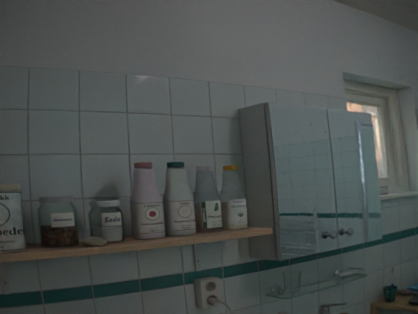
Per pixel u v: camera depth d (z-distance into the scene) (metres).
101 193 1.312
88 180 1.294
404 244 2.138
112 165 1.341
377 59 2.180
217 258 1.509
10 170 1.170
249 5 1.727
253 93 1.676
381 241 2.025
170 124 1.467
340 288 1.837
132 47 1.419
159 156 1.432
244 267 1.567
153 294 1.363
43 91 1.243
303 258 1.729
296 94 1.803
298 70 1.830
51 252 1.009
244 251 1.574
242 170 1.607
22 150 1.194
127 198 1.356
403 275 2.119
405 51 2.365
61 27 1.289
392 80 2.233
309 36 1.901
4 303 1.106
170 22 1.510
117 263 1.312
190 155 1.496
